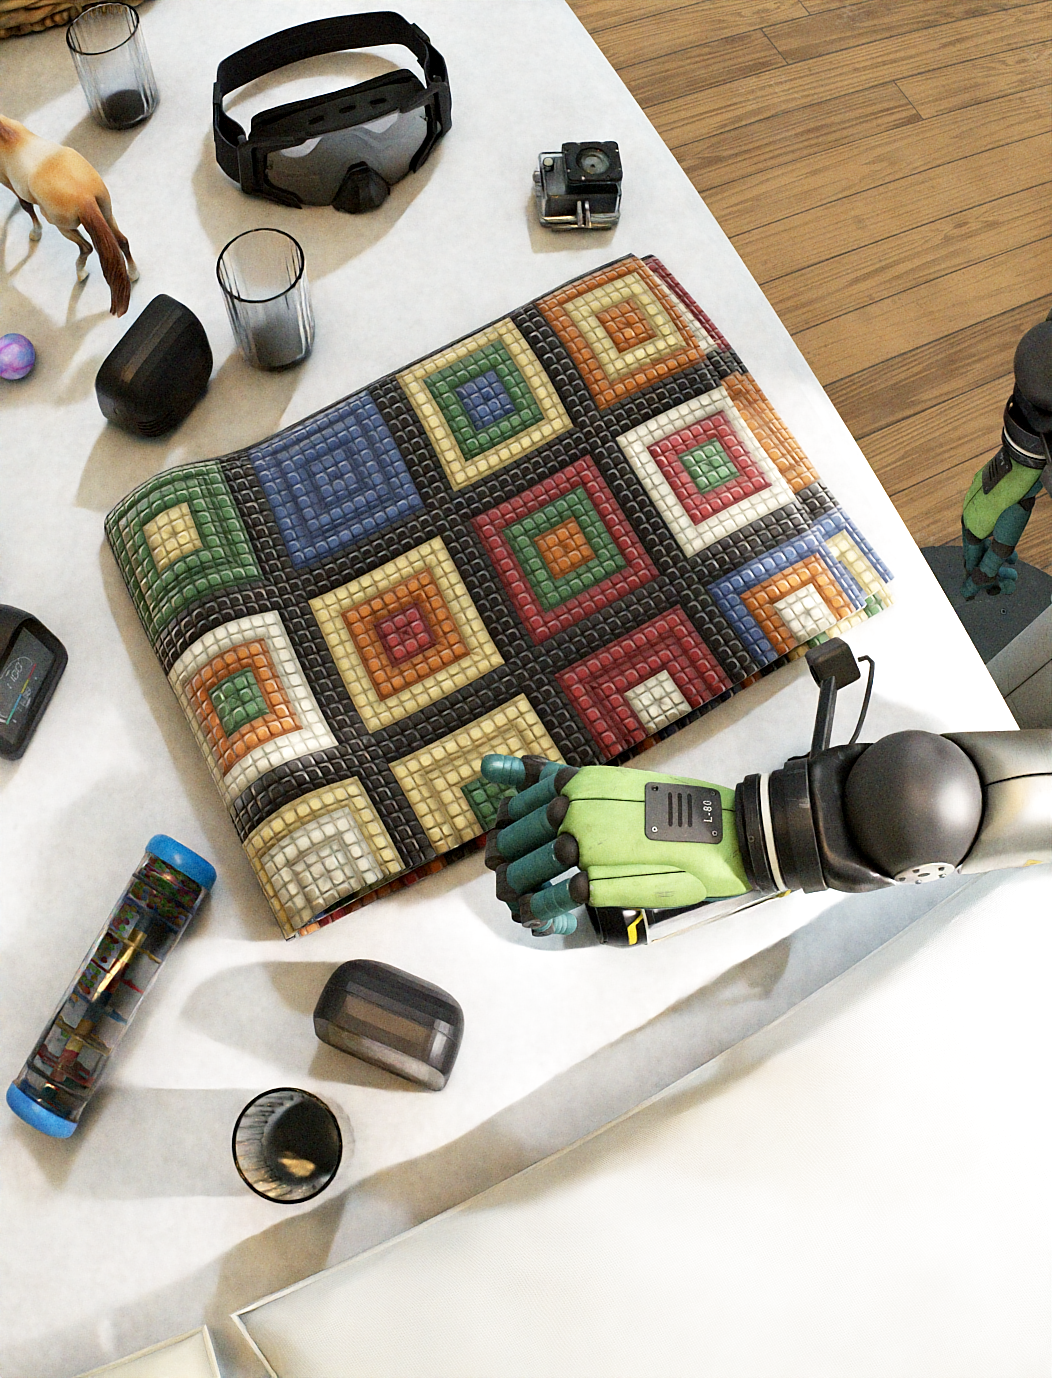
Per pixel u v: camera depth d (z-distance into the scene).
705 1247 0.649
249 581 0.848
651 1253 0.645
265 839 0.787
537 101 1.041
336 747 0.820
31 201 0.879
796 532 0.894
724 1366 0.623
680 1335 0.629
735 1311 0.635
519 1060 0.800
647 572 0.882
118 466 0.916
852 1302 0.640
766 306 0.991
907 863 0.582
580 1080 0.798
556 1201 0.673
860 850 0.600
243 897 0.823
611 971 0.820
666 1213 0.658
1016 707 1.227
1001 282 1.762
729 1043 0.806
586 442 0.913
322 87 1.039
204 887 0.791
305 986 0.806
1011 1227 0.654
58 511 0.904
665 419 0.919
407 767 0.829
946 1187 0.659
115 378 0.857
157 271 0.973
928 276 1.757
